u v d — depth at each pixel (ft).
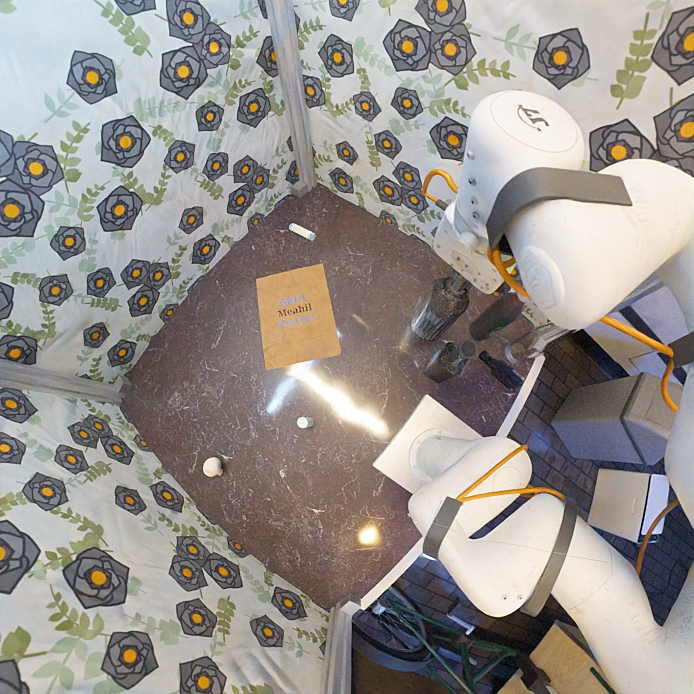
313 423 1.958
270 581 1.487
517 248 0.439
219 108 1.231
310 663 0.909
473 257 0.860
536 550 0.590
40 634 0.302
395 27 0.799
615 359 4.071
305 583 1.602
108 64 0.565
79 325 1.314
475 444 1.106
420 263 2.335
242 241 2.403
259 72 1.207
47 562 0.492
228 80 1.106
